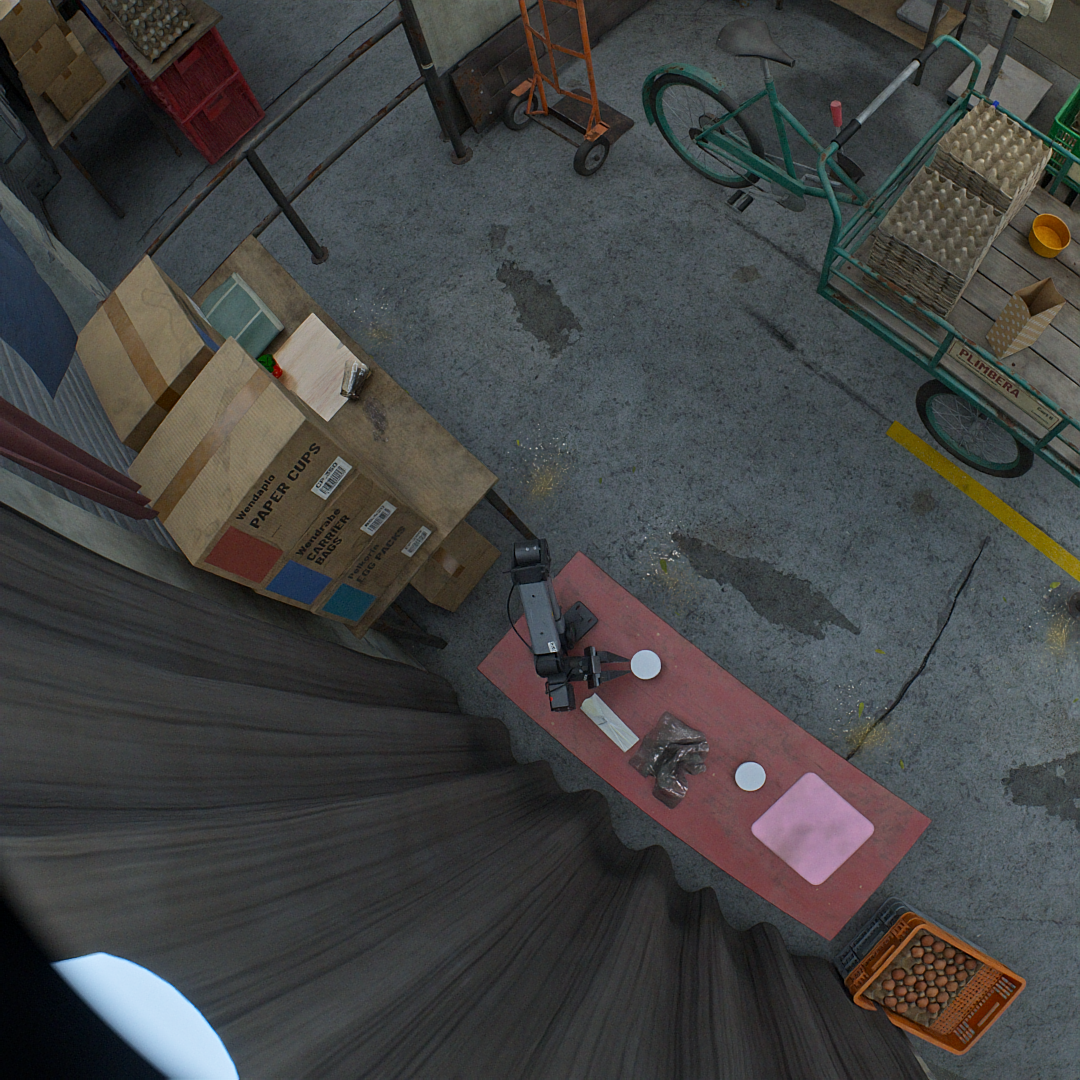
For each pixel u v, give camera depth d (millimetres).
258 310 2312
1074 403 2413
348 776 1163
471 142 3534
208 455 1294
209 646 1064
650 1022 986
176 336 1389
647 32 3808
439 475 2127
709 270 3267
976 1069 2025
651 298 3217
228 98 3357
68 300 2395
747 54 2507
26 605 619
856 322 3183
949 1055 2065
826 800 1847
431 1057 573
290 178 3486
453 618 2732
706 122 3168
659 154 3494
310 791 990
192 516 1249
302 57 3830
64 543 763
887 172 3471
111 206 3324
